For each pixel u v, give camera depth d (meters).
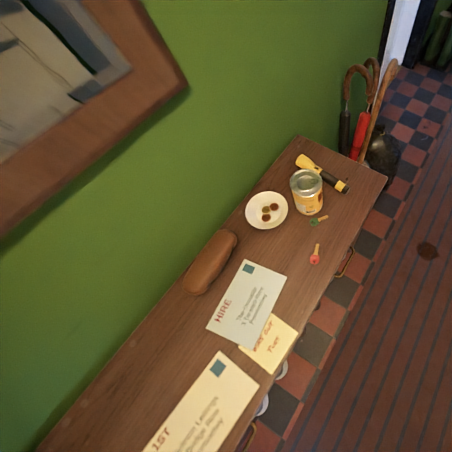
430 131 1.797
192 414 0.450
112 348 0.512
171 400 0.461
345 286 1.321
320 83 0.768
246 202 0.637
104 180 0.342
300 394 1.117
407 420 1.085
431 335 1.230
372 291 1.311
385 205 1.533
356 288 1.318
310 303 0.539
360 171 0.687
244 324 0.514
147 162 0.385
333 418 1.081
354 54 0.893
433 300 1.300
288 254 0.583
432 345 1.211
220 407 0.456
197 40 0.363
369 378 1.147
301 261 0.577
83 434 0.437
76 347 0.432
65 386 0.452
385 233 1.456
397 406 1.105
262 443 1.042
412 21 1.785
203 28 0.363
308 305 0.537
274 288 0.546
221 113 0.471
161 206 0.450
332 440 1.050
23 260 0.303
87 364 0.473
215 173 0.537
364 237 1.440
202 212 0.560
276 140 0.697
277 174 0.675
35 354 0.373
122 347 0.494
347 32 0.765
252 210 0.613
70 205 0.319
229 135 0.519
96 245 0.376
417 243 1.430
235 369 0.481
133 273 0.467
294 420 1.077
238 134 0.542
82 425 0.442
